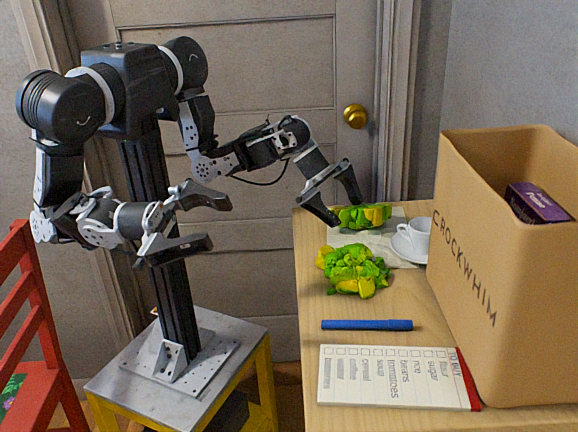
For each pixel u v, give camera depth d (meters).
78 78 0.795
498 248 0.555
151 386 1.188
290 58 1.328
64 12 1.217
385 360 0.694
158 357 1.203
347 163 1.048
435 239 0.793
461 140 0.746
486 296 0.596
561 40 0.718
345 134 1.427
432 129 1.312
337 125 1.413
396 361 0.691
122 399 1.158
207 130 1.076
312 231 1.026
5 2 1.135
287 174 1.495
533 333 0.560
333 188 1.522
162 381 1.187
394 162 1.342
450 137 0.744
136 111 0.881
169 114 1.001
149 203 0.701
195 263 1.645
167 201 0.730
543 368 0.590
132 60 0.851
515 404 0.616
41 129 0.776
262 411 1.487
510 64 0.883
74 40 1.264
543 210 0.672
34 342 1.640
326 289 0.854
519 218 0.715
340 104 1.383
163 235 0.710
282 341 1.813
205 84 1.356
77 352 1.667
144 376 1.206
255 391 1.757
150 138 0.959
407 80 1.228
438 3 1.160
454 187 0.685
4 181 1.353
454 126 1.194
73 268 1.499
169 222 0.724
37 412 1.162
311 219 1.071
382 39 1.265
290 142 0.973
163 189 1.024
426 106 1.281
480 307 0.618
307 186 0.975
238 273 1.670
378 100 1.345
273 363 1.869
